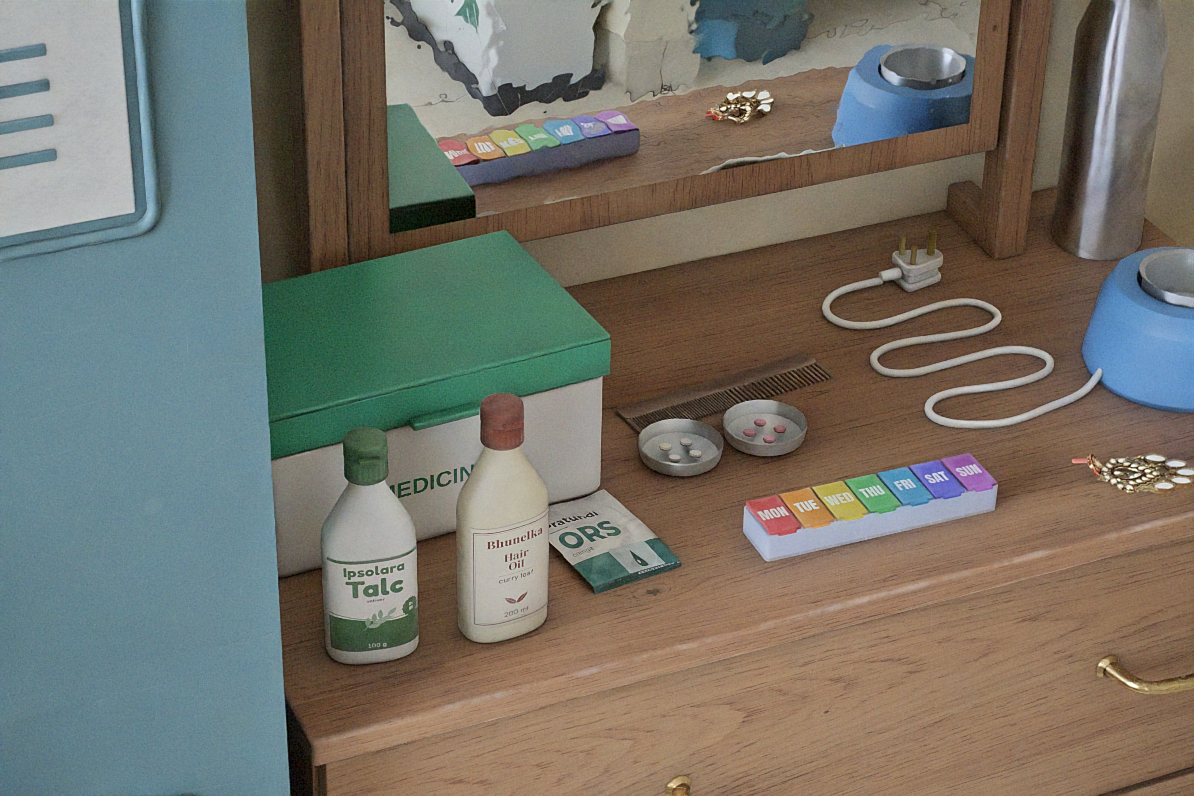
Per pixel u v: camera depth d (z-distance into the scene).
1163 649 2.047
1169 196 2.460
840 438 2.036
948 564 1.899
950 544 1.920
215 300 1.505
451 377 1.850
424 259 1.982
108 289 1.473
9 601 1.548
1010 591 1.945
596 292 2.217
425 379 1.840
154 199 1.452
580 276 2.231
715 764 1.908
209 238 1.483
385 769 1.782
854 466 2.003
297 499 1.840
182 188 1.461
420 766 1.793
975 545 1.919
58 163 1.421
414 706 1.754
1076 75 2.214
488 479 1.750
